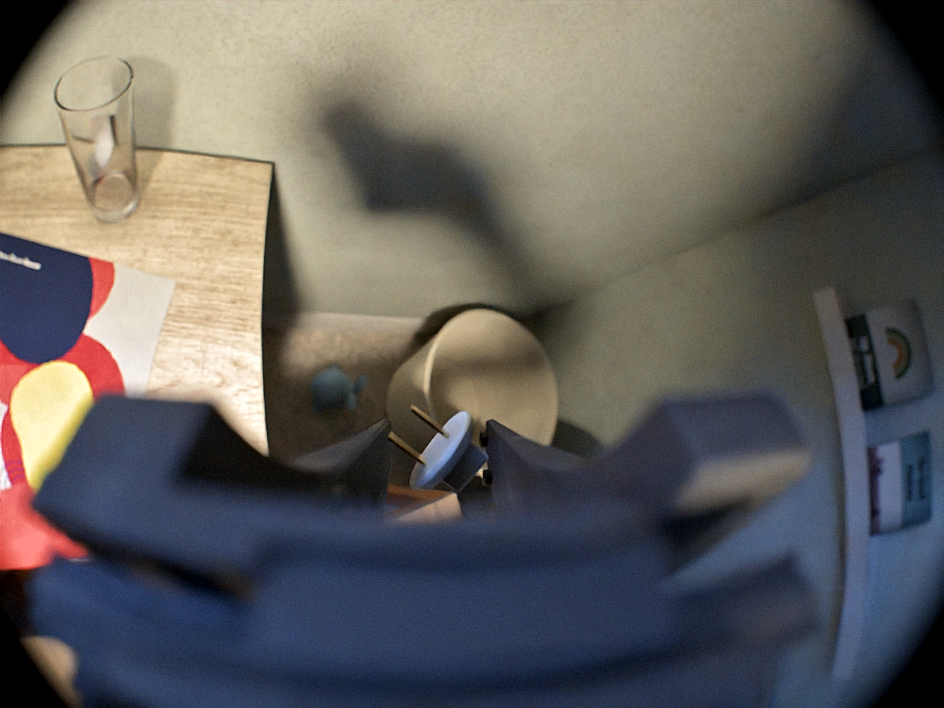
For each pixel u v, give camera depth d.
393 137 0.375
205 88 0.242
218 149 0.321
